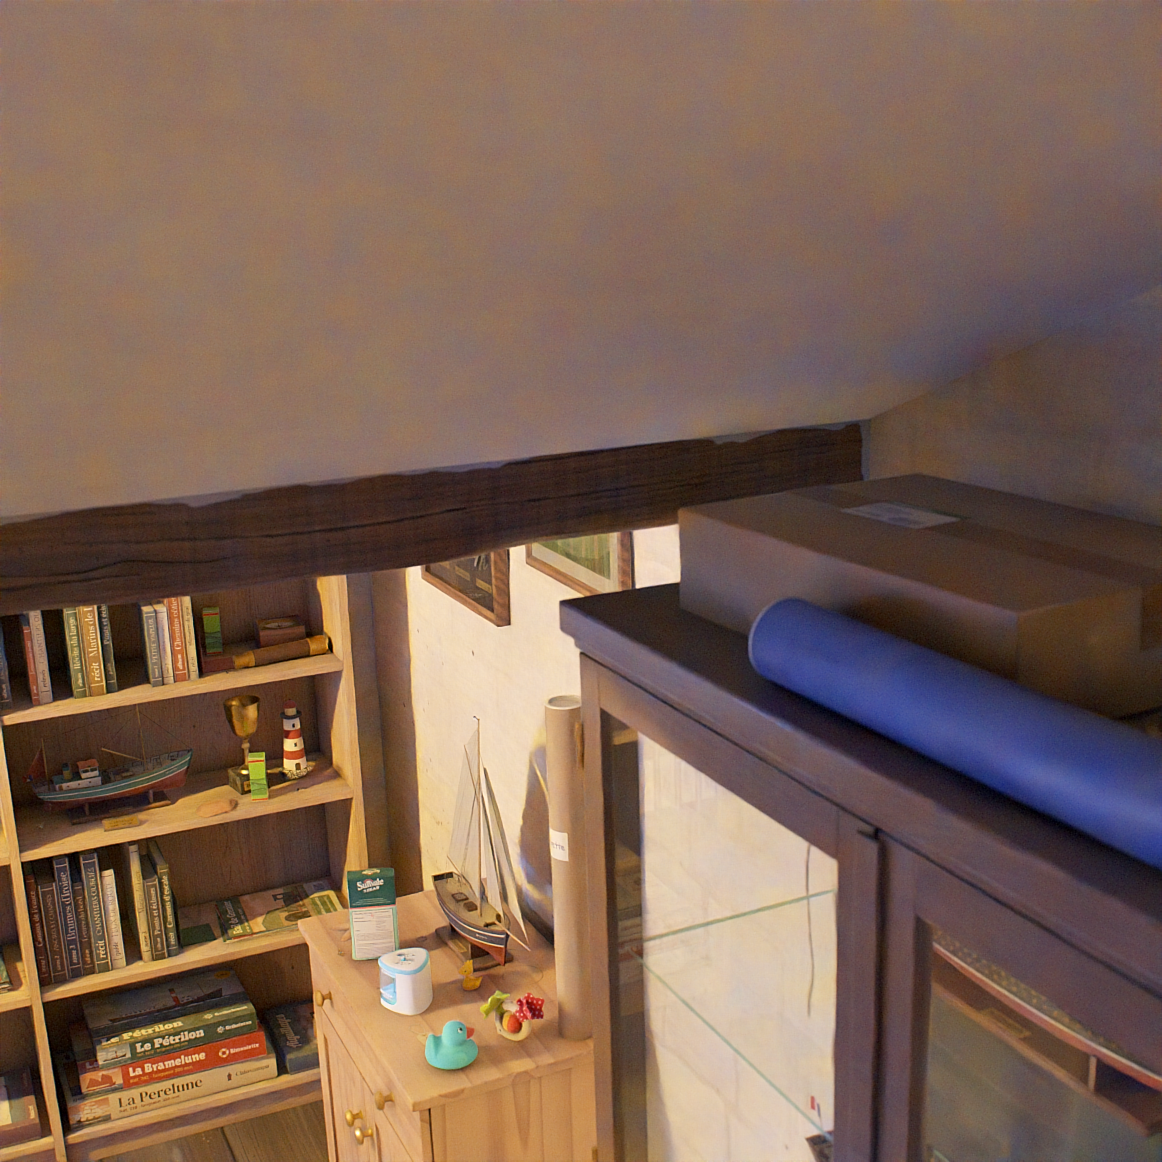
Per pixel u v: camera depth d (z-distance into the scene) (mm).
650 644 1324
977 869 926
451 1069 2473
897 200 931
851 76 720
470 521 1563
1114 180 973
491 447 1485
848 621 1124
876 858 1041
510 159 745
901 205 943
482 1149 2477
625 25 621
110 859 3621
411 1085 2431
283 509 1475
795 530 1296
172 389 1047
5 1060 3610
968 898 961
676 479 1658
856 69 712
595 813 1505
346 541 1510
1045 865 868
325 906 3675
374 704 3853
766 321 1182
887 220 970
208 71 590
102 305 842
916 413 1668
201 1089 3553
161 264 796
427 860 3658
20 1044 3618
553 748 2423
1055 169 926
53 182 664
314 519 1492
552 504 1598
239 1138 3541
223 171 690
